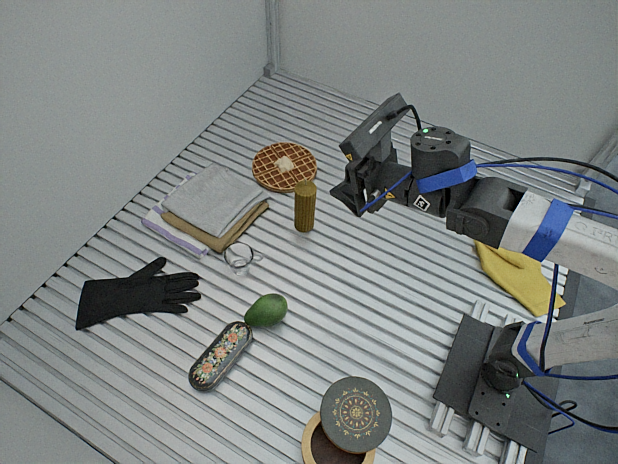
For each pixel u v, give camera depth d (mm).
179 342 862
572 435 1636
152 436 761
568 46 946
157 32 910
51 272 932
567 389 1738
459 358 828
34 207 822
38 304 897
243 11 1147
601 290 2012
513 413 772
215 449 753
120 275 944
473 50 1056
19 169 760
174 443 756
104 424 769
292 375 833
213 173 1094
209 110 1204
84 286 915
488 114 1162
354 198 641
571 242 479
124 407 787
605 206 2317
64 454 516
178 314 910
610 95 975
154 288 918
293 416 790
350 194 673
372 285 954
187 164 1144
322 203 1084
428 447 768
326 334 884
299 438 769
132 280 922
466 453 764
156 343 859
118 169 982
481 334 858
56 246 914
